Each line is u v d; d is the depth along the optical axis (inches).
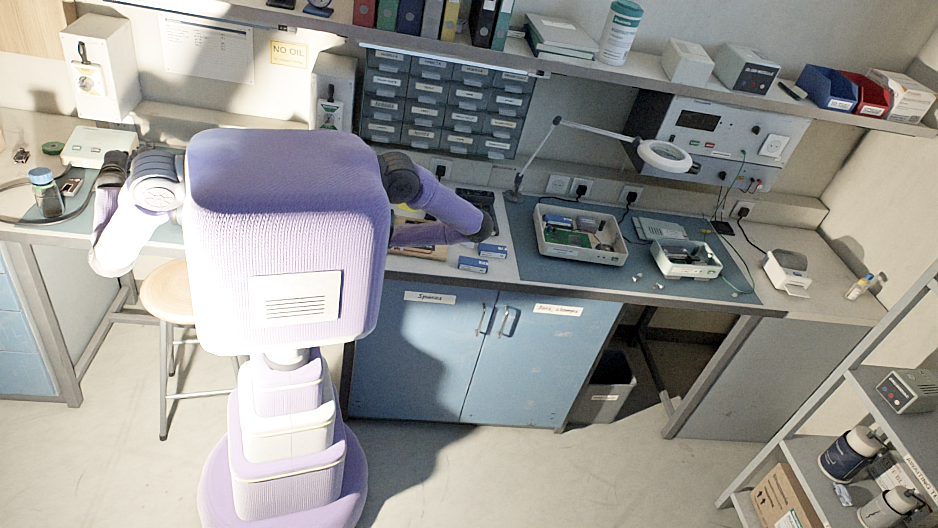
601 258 78.92
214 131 50.33
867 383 71.60
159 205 46.76
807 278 83.79
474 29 70.23
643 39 82.22
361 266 50.30
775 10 81.01
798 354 91.71
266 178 45.90
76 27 70.24
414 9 66.61
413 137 83.97
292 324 51.79
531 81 78.72
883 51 86.13
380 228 48.76
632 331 119.99
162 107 81.51
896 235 87.07
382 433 93.34
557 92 86.36
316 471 69.21
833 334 89.17
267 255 46.16
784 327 87.22
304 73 81.64
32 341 74.83
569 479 93.74
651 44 82.77
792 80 88.02
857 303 86.71
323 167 48.86
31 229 64.25
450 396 88.73
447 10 66.72
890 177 89.18
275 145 50.16
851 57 86.36
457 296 75.32
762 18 81.59
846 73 84.82
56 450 80.82
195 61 79.22
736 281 84.56
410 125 86.70
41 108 81.98
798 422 80.03
